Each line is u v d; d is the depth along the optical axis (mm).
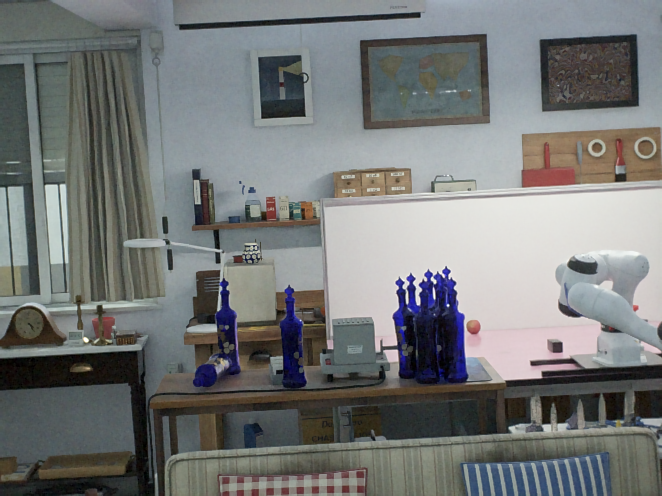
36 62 6701
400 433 6769
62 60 6704
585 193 5935
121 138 6539
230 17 6189
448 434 6776
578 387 4852
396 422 6764
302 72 6250
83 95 6482
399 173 6472
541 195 5930
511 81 6635
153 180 6632
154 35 6452
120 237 6595
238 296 6170
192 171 6435
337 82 6614
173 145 6620
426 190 6669
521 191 5906
